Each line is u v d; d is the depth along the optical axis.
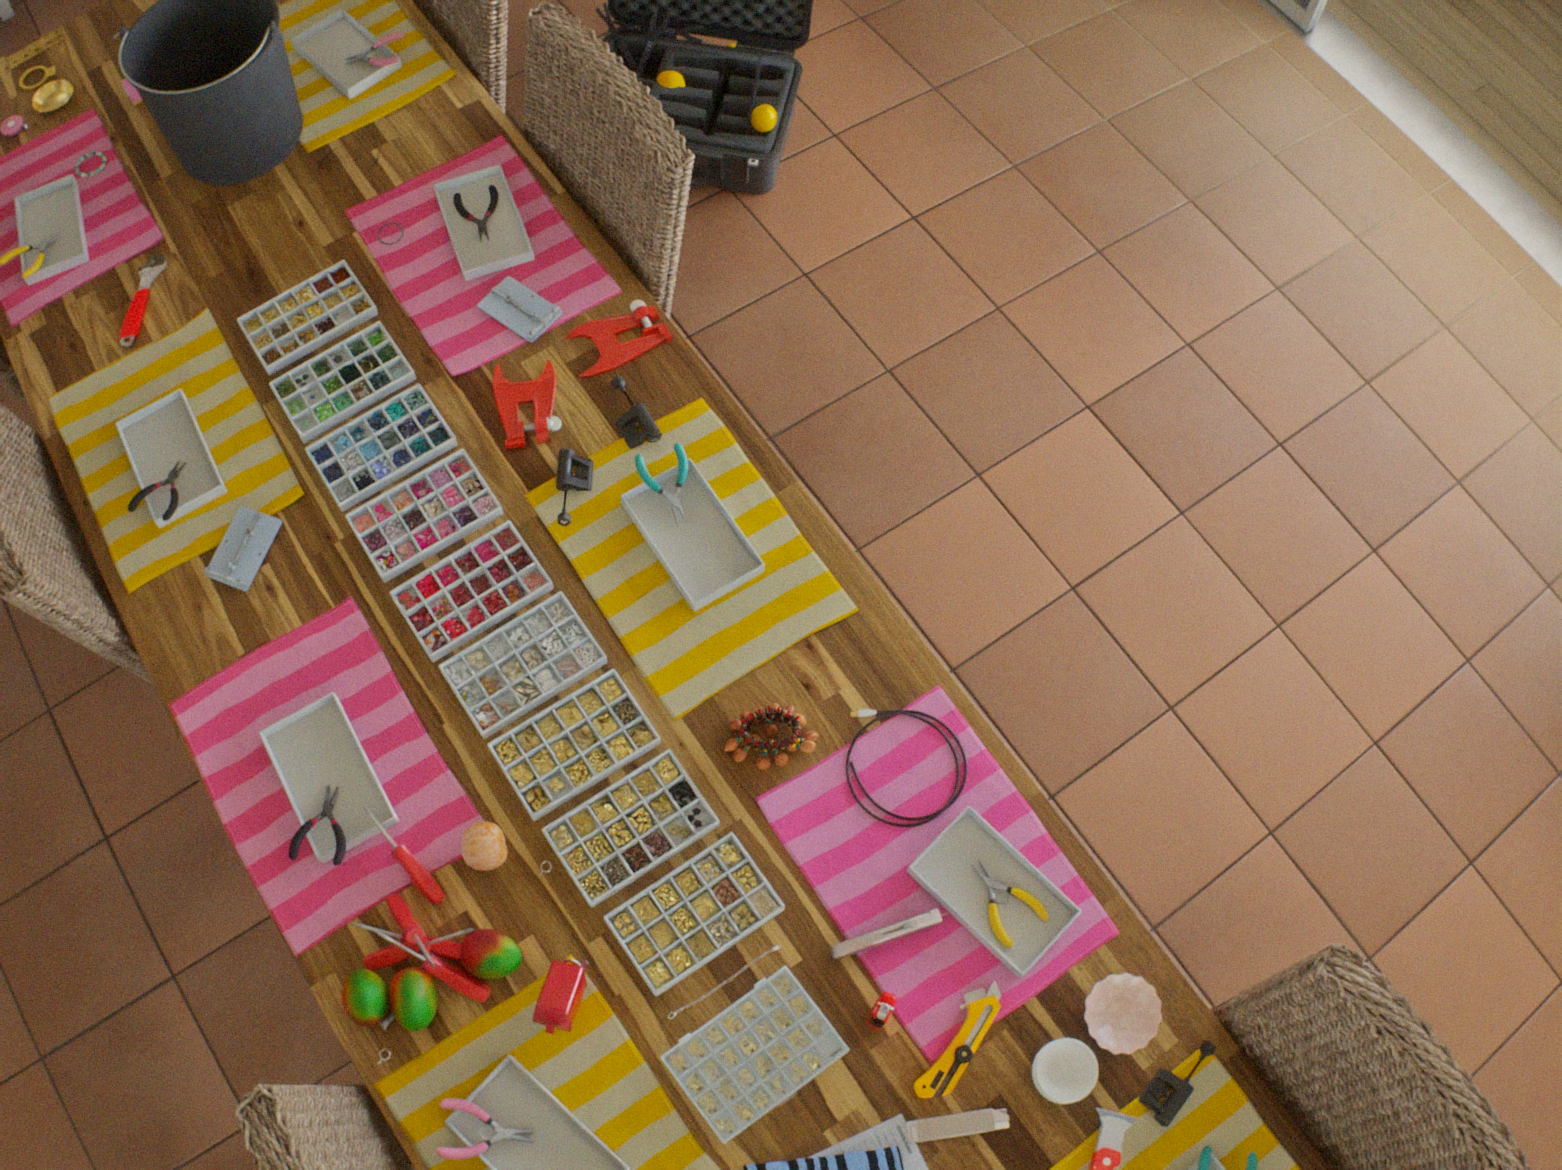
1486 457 3.055
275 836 1.819
